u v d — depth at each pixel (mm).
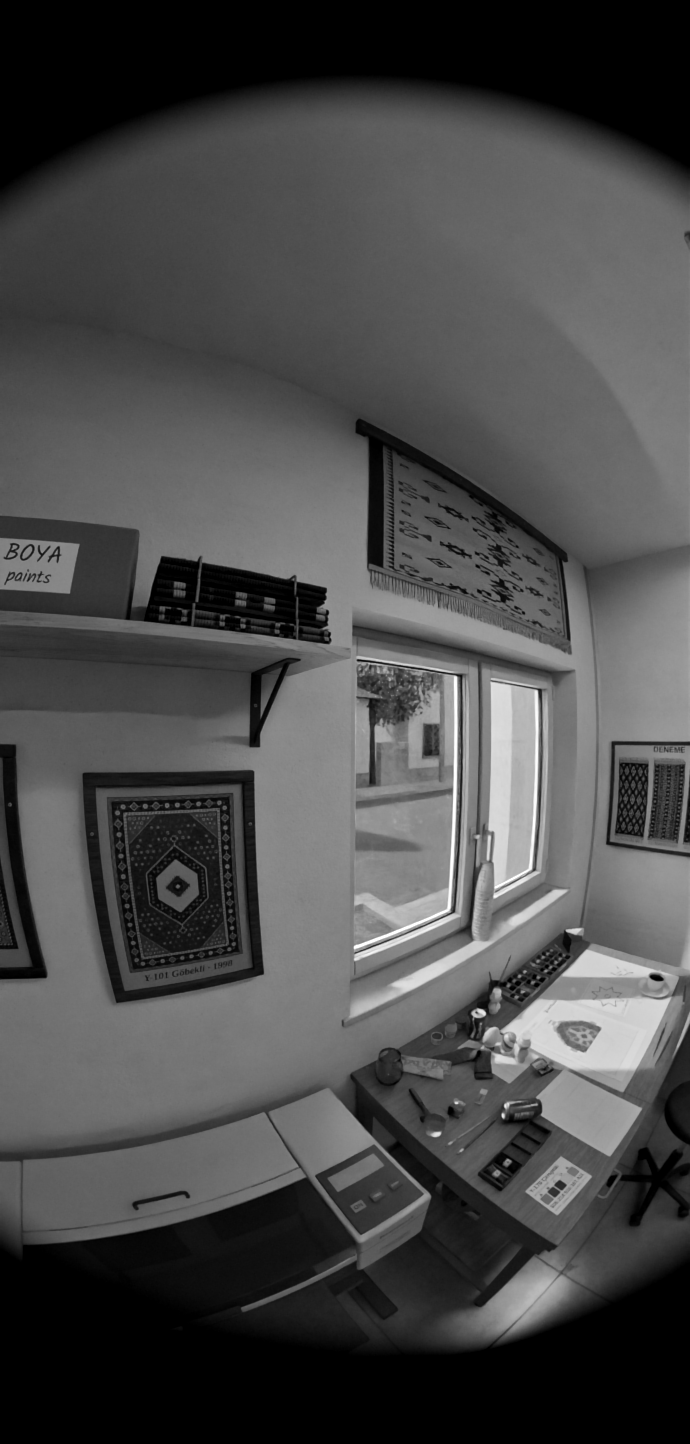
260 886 773
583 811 1778
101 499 586
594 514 1405
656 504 1207
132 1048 554
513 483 1290
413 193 280
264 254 419
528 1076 786
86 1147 411
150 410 624
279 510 824
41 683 537
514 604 1387
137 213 248
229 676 755
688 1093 611
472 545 1247
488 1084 785
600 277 380
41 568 373
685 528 1315
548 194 225
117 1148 455
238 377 744
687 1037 950
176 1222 275
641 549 1623
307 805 850
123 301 456
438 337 663
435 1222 560
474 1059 896
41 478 506
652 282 337
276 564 820
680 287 314
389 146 181
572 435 952
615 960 1317
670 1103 609
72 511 553
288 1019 783
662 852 1563
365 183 263
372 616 1024
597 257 333
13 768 489
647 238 238
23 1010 437
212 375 702
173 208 262
